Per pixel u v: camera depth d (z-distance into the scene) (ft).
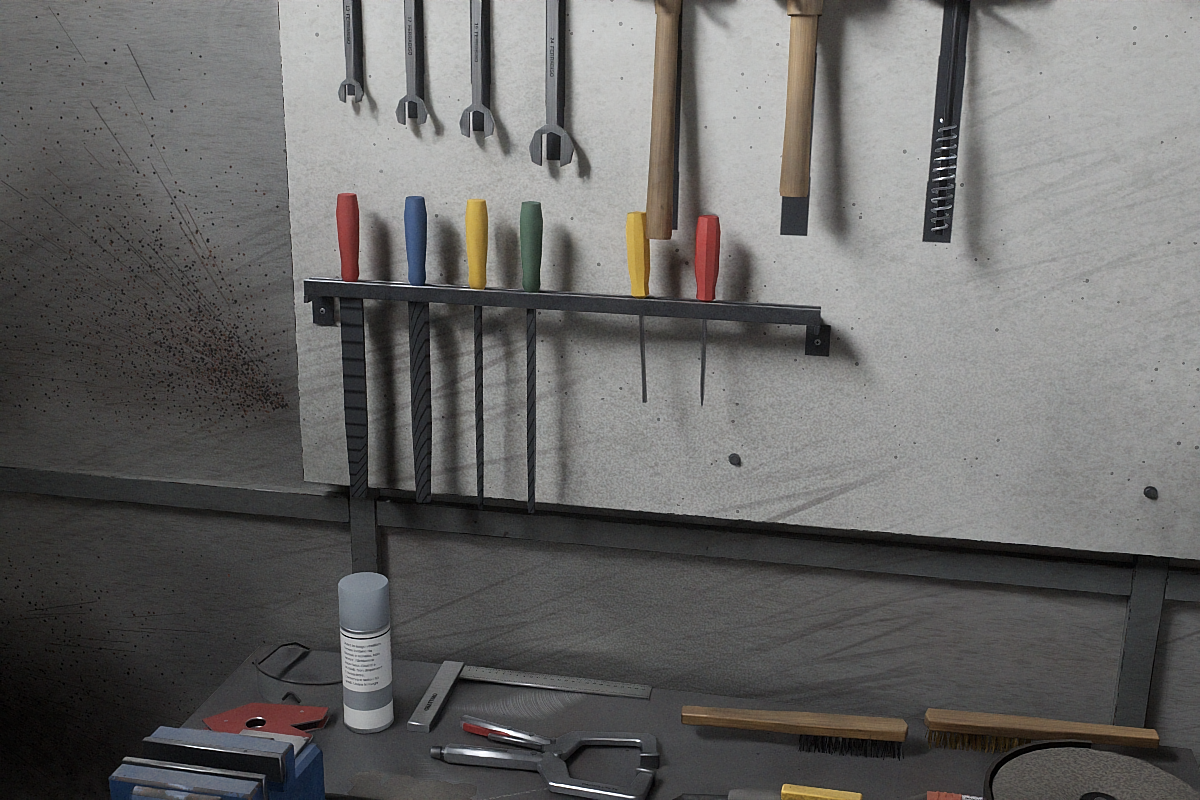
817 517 5.668
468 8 5.353
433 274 5.701
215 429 6.309
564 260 5.569
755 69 5.200
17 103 6.037
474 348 5.605
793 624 6.005
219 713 5.852
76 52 5.912
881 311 5.368
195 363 6.223
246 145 5.877
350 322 5.679
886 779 5.436
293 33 5.525
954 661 5.902
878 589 5.878
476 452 5.732
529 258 5.410
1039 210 5.138
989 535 5.541
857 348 5.430
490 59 5.392
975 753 5.634
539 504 6.086
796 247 5.363
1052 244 5.164
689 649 6.143
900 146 5.173
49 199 6.141
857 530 5.820
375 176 5.629
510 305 5.484
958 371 5.375
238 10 5.711
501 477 5.907
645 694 6.049
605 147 5.402
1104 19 4.904
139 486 6.414
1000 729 5.586
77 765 7.042
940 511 5.554
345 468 6.048
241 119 5.847
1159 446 5.301
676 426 5.678
